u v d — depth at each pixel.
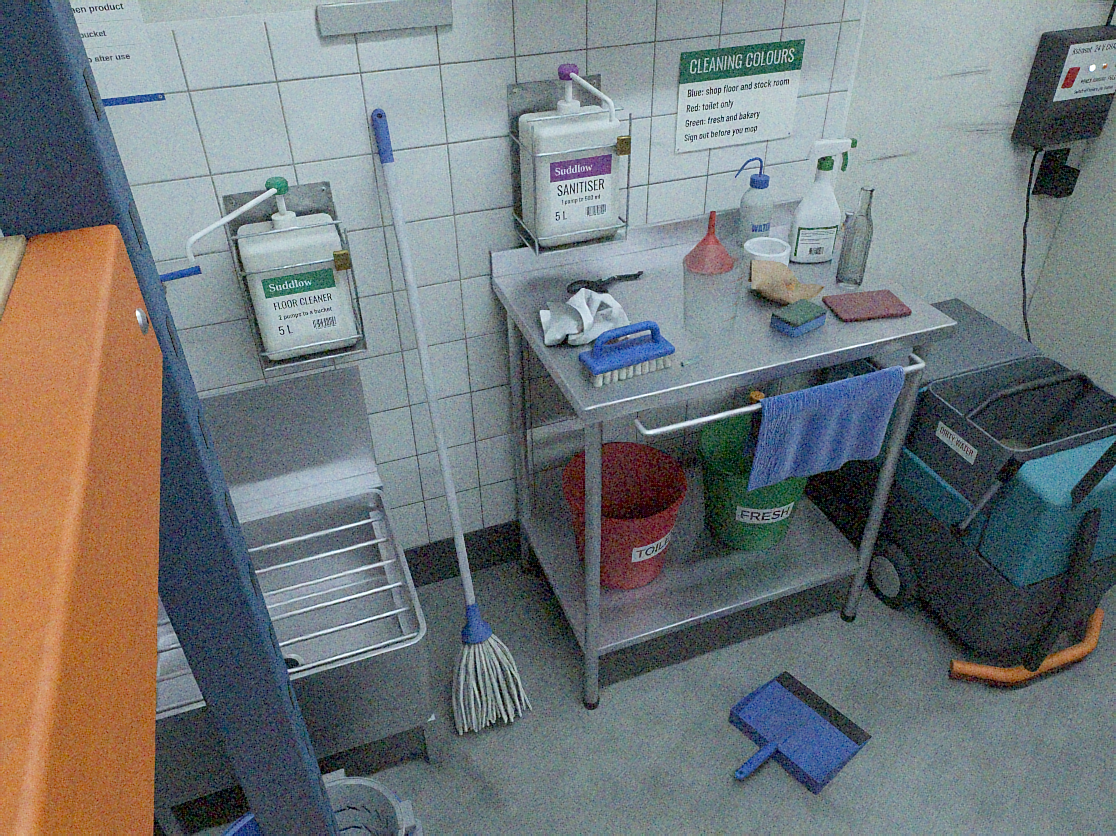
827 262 1.892
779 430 1.566
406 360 1.918
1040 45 2.048
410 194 1.708
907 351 2.103
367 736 1.741
